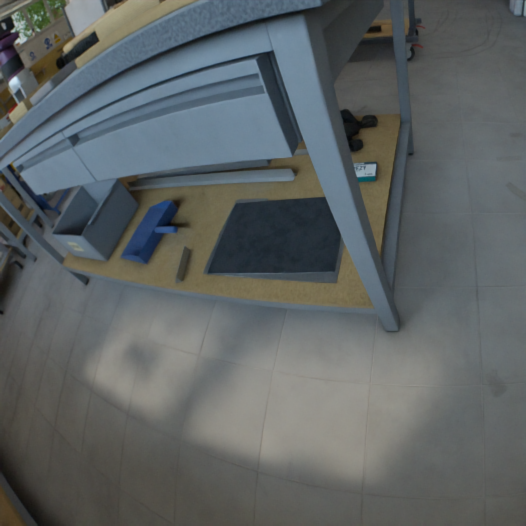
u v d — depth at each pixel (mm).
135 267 767
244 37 226
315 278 751
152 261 784
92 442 486
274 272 759
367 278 588
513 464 619
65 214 743
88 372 661
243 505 516
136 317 849
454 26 2623
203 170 1041
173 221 893
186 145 321
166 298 912
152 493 456
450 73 1894
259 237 833
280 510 526
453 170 1284
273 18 214
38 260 993
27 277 894
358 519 533
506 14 3001
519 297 919
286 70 257
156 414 638
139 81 238
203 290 725
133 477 468
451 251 1034
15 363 524
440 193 1202
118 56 181
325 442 662
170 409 660
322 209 894
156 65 229
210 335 836
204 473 554
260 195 951
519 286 945
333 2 283
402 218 1129
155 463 529
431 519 537
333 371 787
